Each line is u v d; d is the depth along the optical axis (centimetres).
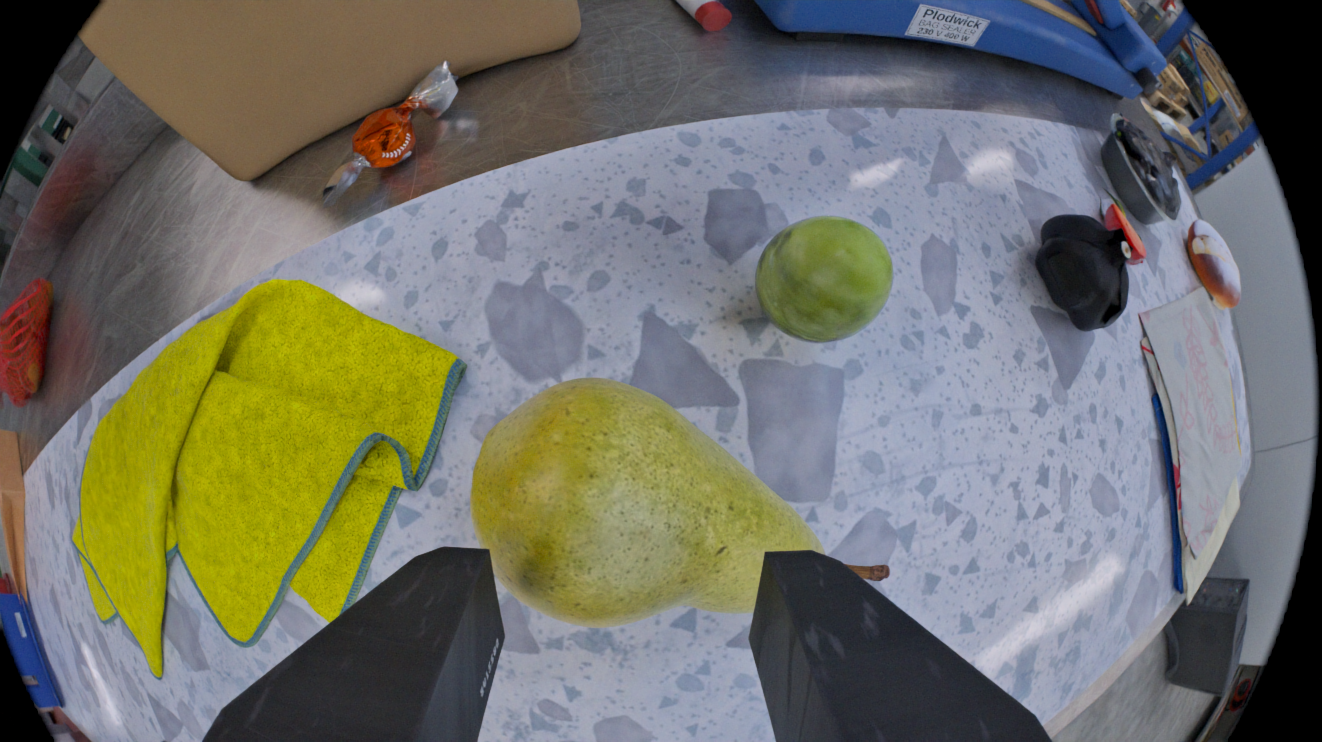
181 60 9.1
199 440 16.0
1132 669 83.8
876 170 18.9
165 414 15.3
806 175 18.8
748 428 17.5
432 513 17.2
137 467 15.8
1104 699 83.3
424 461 17.1
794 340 17.9
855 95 19.7
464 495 17.3
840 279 12.5
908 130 19.3
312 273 18.6
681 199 18.7
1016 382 17.6
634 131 19.4
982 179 18.9
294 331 17.8
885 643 7.0
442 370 17.1
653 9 20.6
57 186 13.5
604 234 18.5
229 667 16.1
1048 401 17.4
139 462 15.7
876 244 12.2
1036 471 17.0
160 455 15.1
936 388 17.6
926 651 6.6
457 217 18.7
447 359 17.2
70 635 15.2
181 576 16.7
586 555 10.5
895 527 16.9
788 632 7.9
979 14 15.9
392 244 18.7
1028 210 18.8
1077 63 17.8
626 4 20.7
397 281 18.4
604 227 18.5
